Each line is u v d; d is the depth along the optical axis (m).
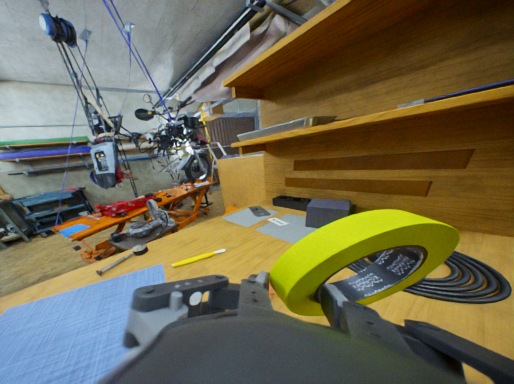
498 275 0.224
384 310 0.206
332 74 0.393
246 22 1.372
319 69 0.408
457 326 0.179
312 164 0.512
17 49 1.725
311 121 0.356
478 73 0.261
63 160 2.730
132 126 3.136
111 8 1.432
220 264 0.336
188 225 2.209
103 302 0.281
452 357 0.055
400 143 0.354
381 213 0.096
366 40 0.334
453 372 0.054
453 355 0.051
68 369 0.191
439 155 0.322
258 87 0.512
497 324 0.176
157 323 0.058
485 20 0.242
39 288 0.343
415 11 0.274
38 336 0.236
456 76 0.276
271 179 0.655
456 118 0.292
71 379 0.181
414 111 0.231
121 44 1.864
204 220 2.303
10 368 0.200
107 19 1.531
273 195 0.680
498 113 0.262
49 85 2.428
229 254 0.365
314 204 0.415
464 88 0.275
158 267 0.354
